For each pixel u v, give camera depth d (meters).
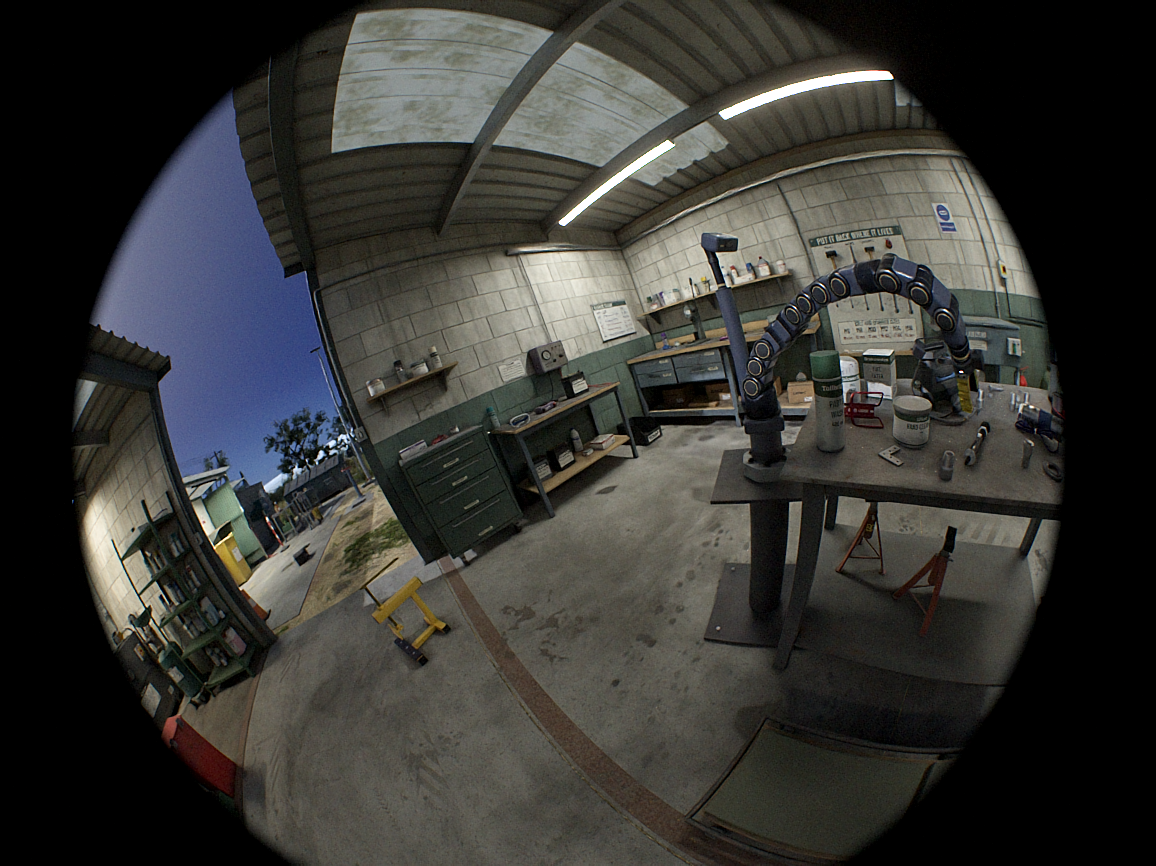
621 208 2.638
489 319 2.486
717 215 2.223
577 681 0.978
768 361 0.615
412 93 0.549
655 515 1.918
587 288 3.099
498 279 2.488
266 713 0.694
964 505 0.169
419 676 1.145
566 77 0.709
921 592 0.404
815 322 1.955
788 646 0.621
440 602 1.741
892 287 0.197
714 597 1.132
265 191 0.578
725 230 2.266
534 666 1.107
